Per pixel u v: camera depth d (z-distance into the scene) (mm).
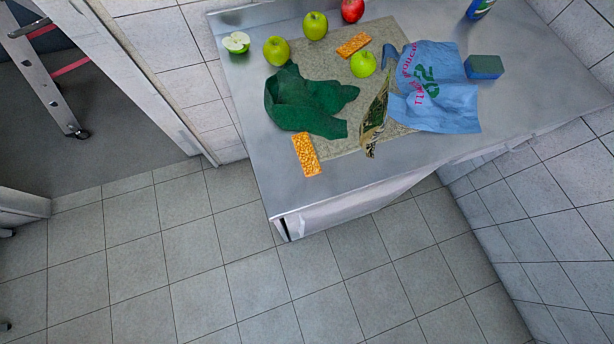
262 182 612
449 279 1394
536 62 781
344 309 1323
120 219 1446
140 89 1012
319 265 1396
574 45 796
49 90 1322
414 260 1423
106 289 1317
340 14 825
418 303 1346
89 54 824
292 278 1367
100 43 805
